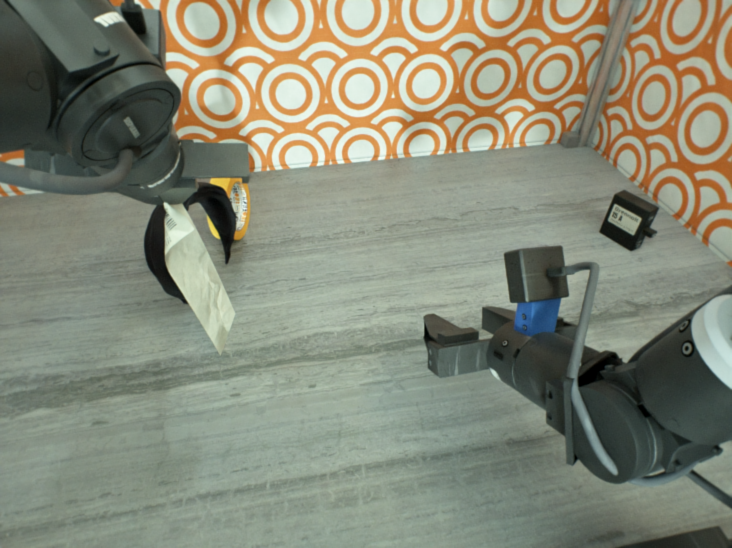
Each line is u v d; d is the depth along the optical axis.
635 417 0.252
